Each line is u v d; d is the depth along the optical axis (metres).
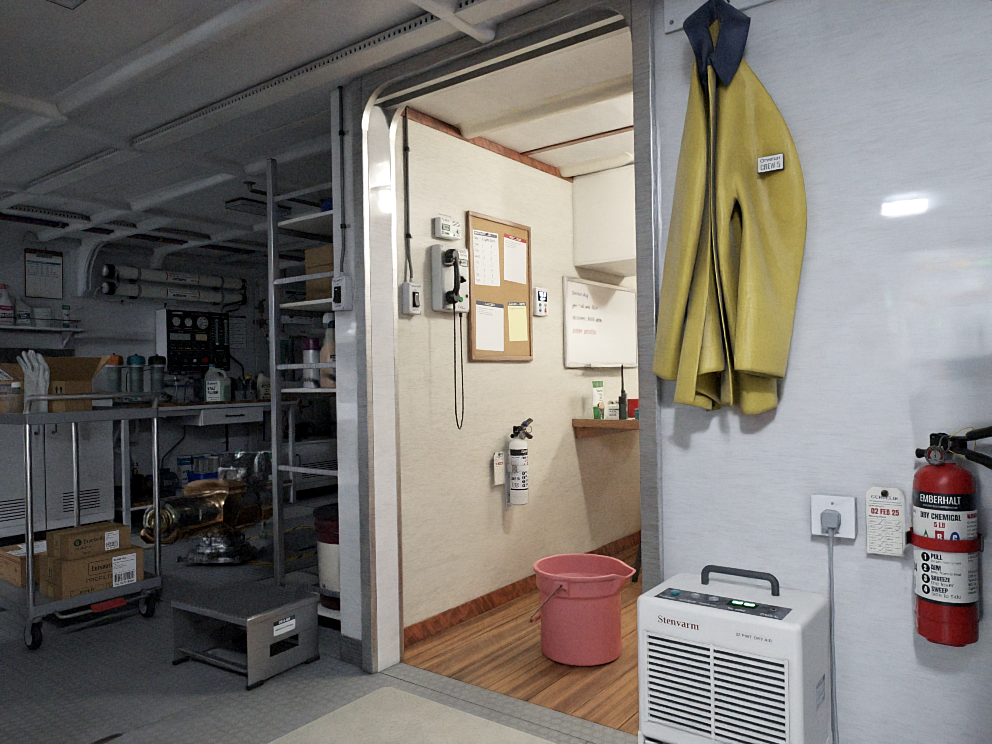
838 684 1.533
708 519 1.698
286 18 1.970
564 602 2.390
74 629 2.839
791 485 1.585
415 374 2.654
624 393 3.511
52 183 3.411
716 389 1.610
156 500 2.945
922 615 1.349
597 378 3.748
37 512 4.227
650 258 1.751
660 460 1.757
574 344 3.541
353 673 2.365
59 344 4.834
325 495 5.985
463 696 2.180
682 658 1.450
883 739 1.482
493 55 2.060
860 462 1.502
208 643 2.573
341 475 2.471
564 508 3.470
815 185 1.547
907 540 1.373
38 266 4.727
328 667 2.418
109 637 2.742
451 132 2.824
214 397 5.202
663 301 1.641
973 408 1.382
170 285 5.459
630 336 4.029
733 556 1.664
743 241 1.492
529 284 3.224
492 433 3.022
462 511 2.858
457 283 2.689
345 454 2.458
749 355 1.464
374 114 2.397
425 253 2.706
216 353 5.592
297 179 3.542
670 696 1.463
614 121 2.823
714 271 1.562
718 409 1.680
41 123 2.651
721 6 1.562
